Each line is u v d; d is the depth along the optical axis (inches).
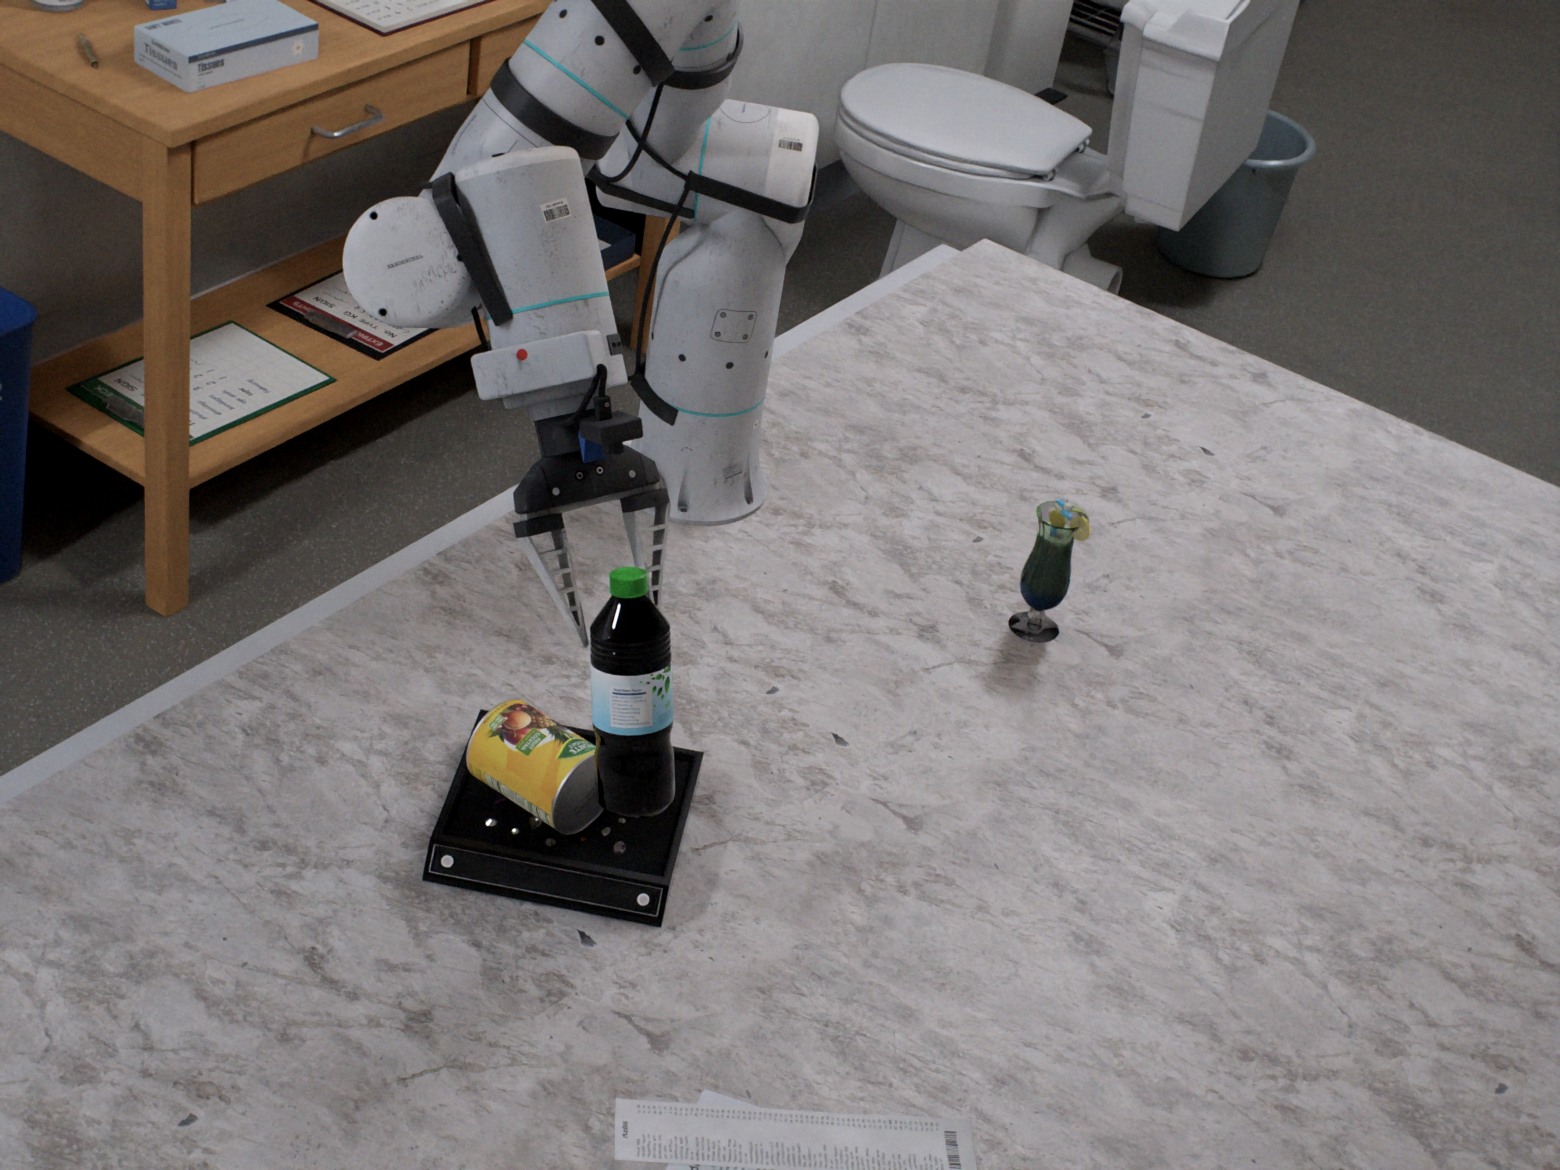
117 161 126.46
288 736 86.44
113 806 82.35
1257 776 91.90
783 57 171.96
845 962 80.92
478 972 78.34
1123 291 186.97
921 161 166.10
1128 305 121.13
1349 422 114.56
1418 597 103.26
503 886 81.12
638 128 91.06
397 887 81.00
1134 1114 77.10
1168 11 151.73
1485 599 103.82
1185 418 112.85
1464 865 89.25
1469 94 228.20
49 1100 71.84
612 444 75.34
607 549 98.29
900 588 98.78
